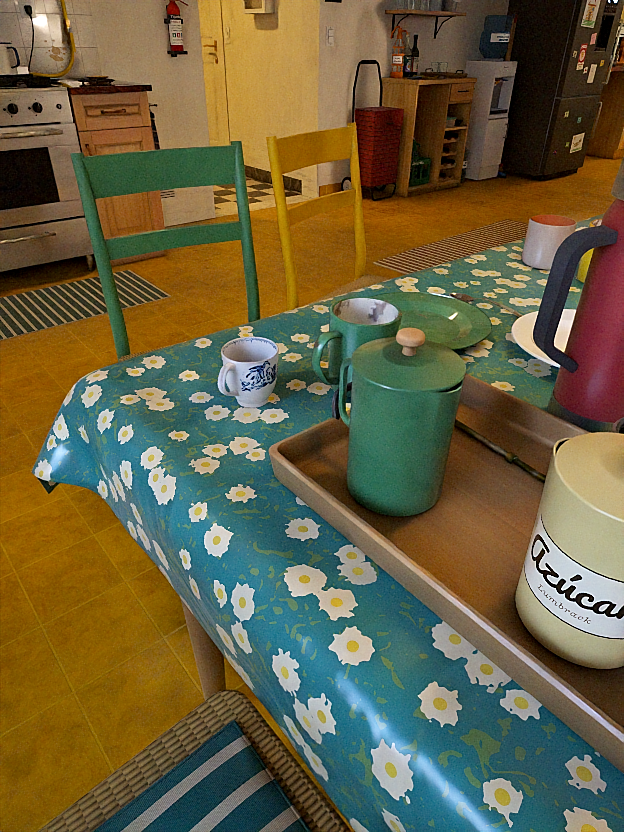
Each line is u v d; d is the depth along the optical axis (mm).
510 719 346
